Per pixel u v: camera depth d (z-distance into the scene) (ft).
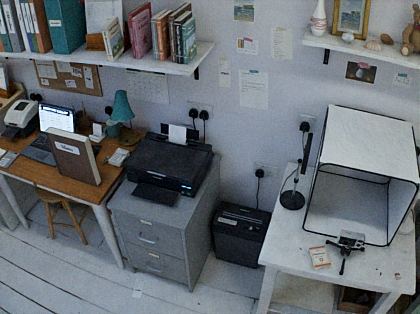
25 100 7.459
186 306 6.895
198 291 7.160
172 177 5.941
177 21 4.598
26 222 8.224
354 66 5.005
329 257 4.915
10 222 8.097
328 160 4.429
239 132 6.548
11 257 7.648
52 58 5.508
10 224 8.104
